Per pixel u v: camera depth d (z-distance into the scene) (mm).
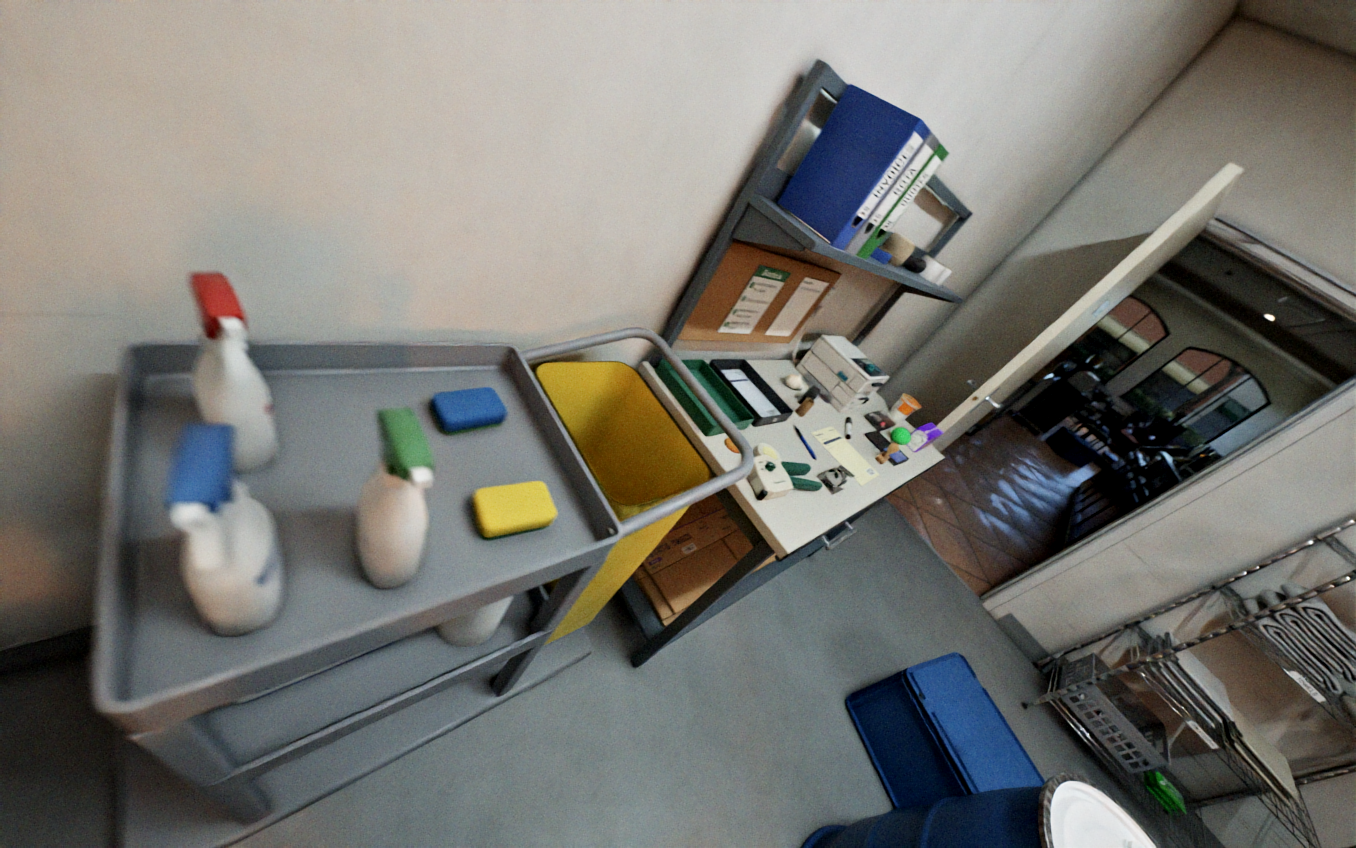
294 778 772
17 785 687
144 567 394
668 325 1096
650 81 658
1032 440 6328
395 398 671
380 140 532
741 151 850
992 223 1836
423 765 986
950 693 1481
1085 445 6330
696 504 1758
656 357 1141
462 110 557
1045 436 7004
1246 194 1670
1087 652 2211
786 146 834
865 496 1194
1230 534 1806
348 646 409
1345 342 5201
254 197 503
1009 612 2457
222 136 449
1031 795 846
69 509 635
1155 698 2026
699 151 799
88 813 709
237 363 404
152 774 690
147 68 384
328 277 615
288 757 548
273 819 725
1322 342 5772
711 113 754
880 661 1872
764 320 1304
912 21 830
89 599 769
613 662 1360
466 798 980
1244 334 8257
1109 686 2154
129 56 372
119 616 341
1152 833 1857
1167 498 1954
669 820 1127
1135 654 2071
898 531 2713
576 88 610
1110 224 1991
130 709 297
